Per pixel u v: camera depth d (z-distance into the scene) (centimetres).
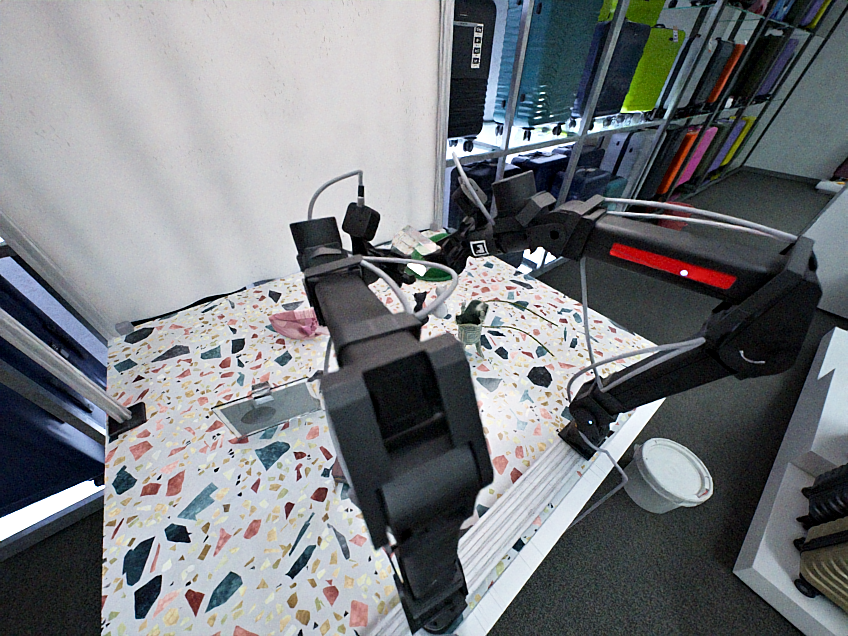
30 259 64.9
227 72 71.3
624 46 171.1
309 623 41.9
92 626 101.5
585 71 181.7
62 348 122.3
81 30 56.3
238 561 46.8
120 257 77.3
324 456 59.3
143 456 58.6
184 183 77.3
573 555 118.7
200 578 45.2
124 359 76.9
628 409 47.2
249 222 91.5
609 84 180.9
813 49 456.3
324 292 29.4
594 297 249.1
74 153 63.8
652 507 127.6
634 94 211.1
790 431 148.5
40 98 57.8
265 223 93.9
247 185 85.5
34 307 119.2
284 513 51.8
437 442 18.8
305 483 55.5
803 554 97.3
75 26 55.8
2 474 95.8
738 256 30.5
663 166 332.8
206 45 66.8
